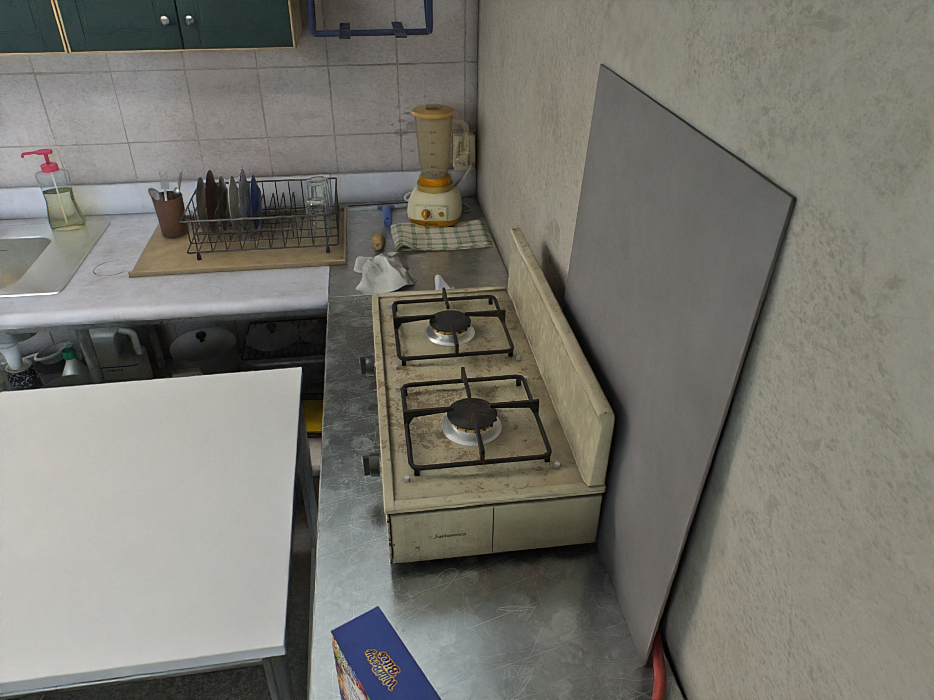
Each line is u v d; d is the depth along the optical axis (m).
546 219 1.502
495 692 0.936
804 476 0.635
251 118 2.225
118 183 2.267
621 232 1.010
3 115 2.124
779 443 0.672
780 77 0.628
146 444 1.503
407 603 1.052
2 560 1.243
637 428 0.968
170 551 1.261
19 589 1.192
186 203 2.321
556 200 1.411
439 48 2.190
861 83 0.527
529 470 1.098
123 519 1.325
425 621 1.026
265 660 1.134
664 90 0.870
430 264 2.010
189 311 1.814
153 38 1.782
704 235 0.770
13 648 1.100
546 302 1.252
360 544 1.146
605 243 1.076
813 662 0.642
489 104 2.080
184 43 1.798
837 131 0.557
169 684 1.906
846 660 0.594
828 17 0.558
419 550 1.084
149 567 1.231
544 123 1.461
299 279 1.931
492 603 1.052
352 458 1.319
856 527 0.569
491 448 1.141
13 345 2.170
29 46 1.755
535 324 1.352
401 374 1.314
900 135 0.492
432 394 1.262
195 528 1.306
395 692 0.725
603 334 1.093
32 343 2.532
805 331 0.618
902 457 0.512
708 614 0.853
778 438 0.673
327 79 2.194
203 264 1.995
